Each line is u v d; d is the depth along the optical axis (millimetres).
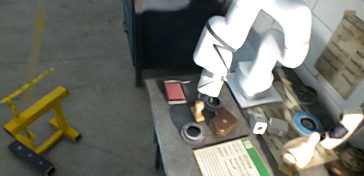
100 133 1748
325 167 896
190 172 822
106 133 1754
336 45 1009
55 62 2150
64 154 1616
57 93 1485
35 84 1966
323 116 1059
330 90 1065
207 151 879
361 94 934
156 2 1629
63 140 1680
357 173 896
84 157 1618
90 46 2342
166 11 1695
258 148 915
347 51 966
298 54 806
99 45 2367
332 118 1071
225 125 908
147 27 1747
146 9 1647
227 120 925
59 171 1540
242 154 887
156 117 952
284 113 1043
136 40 1747
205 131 937
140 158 1660
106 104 1920
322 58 1082
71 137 1673
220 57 821
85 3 2814
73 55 2234
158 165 1592
